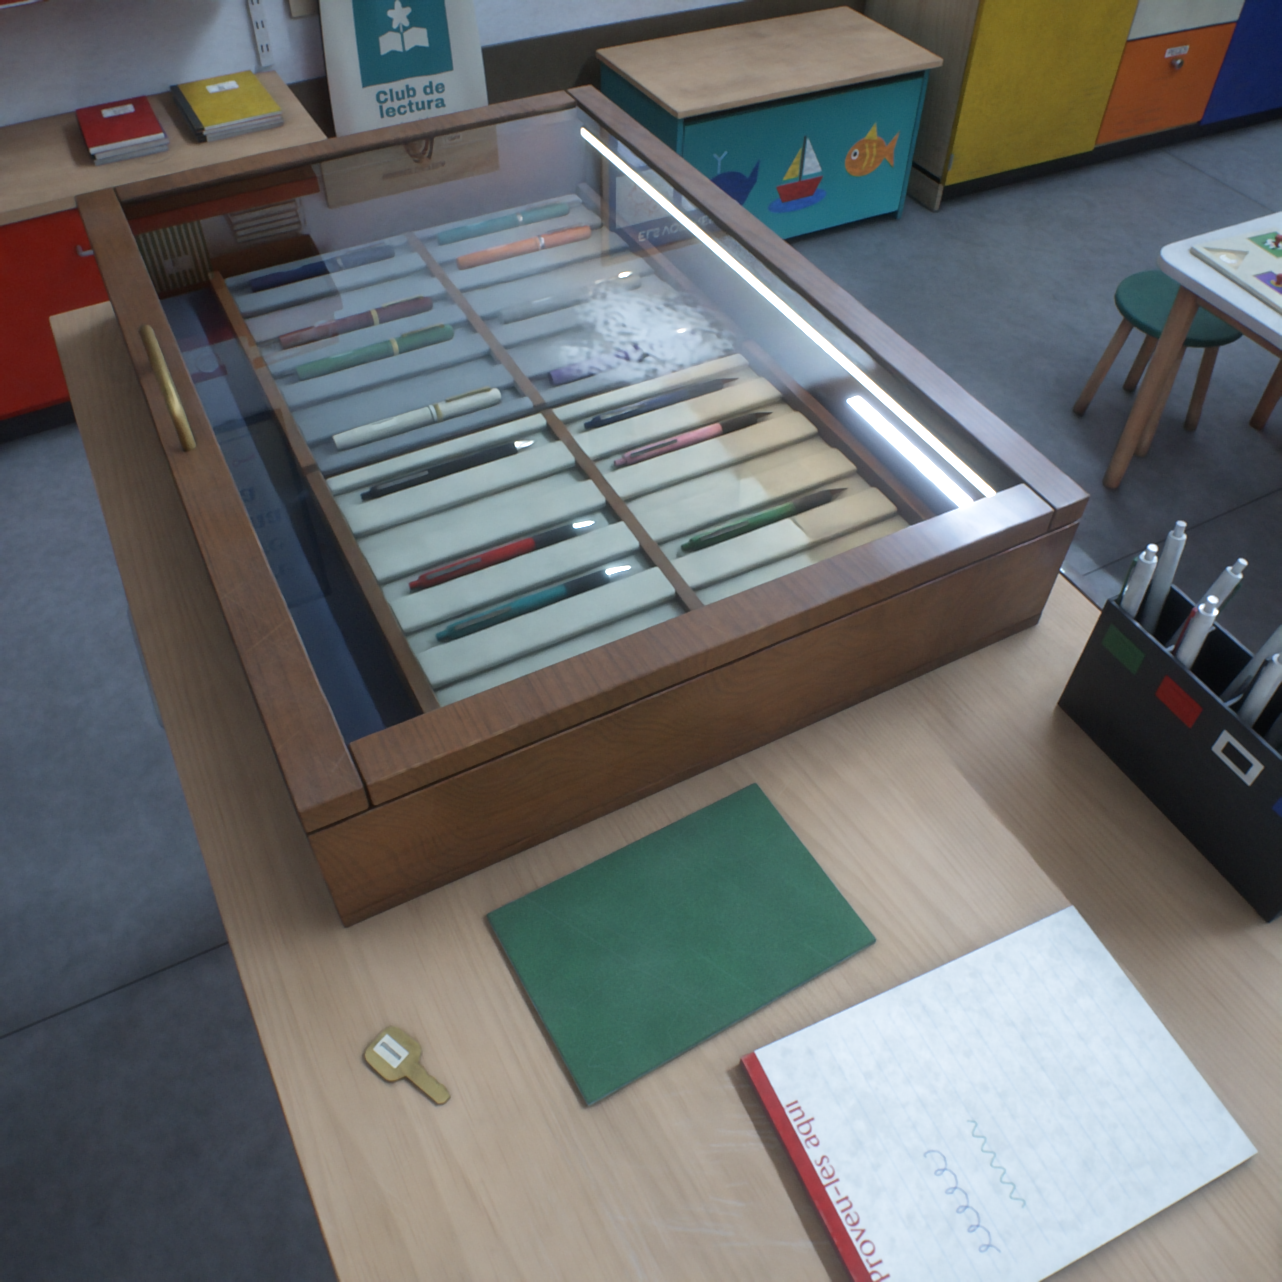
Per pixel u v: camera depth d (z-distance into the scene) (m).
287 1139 1.391
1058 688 0.717
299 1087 0.541
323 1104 0.536
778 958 0.586
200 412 0.712
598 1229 0.499
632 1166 0.518
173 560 0.788
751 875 0.619
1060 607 0.766
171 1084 1.435
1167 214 3.074
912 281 2.797
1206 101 3.239
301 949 0.590
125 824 1.701
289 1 2.313
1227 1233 0.497
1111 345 2.292
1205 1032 0.563
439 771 0.540
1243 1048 0.557
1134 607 0.624
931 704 0.707
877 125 2.754
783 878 0.618
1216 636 0.623
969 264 2.859
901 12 2.875
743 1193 0.510
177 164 2.082
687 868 0.622
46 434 2.350
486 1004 0.571
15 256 2.032
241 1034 1.482
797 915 0.603
